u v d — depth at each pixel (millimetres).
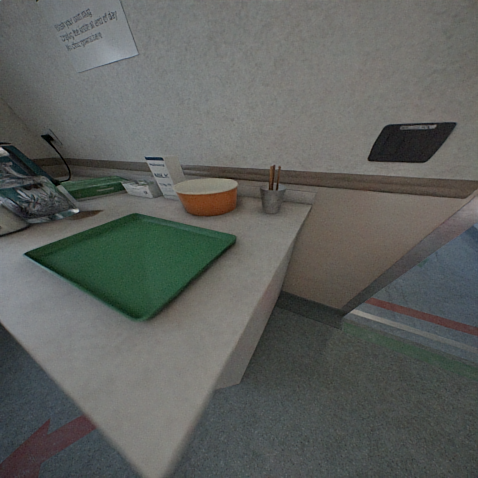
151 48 391
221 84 387
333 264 671
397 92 291
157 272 256
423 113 296
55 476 521
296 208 477
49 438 588
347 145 374
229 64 355
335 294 819
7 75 646
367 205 450
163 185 531
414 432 584
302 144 408
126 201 558
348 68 294
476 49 235
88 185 593
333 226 542
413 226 441
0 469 534
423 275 1226
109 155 749
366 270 622
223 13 307
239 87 377
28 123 827
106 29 399
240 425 606
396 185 386
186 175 644
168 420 123
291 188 505
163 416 125
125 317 195
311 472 519
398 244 495
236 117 424
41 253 301
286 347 826
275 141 428
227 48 339
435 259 1378
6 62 601
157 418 124
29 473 526
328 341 847
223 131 464
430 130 303
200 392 137
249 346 500
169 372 149
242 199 554
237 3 292
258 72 346
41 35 476
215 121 453
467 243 1566
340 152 388
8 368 772
